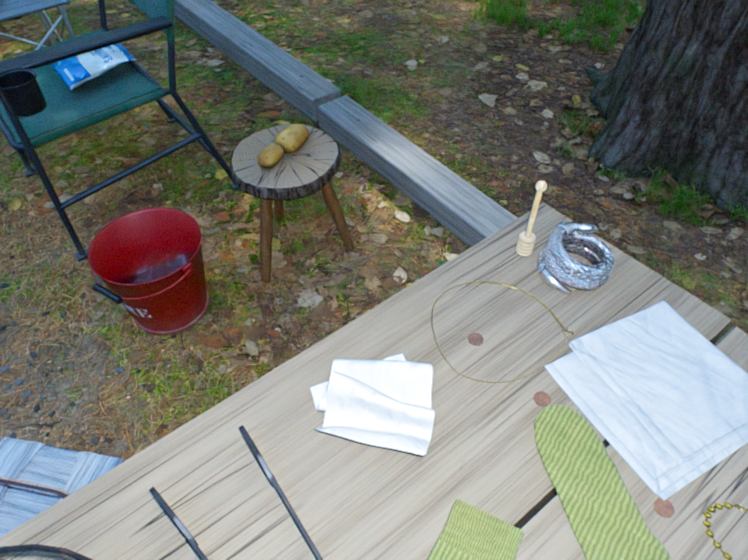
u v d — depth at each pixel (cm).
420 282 68.9
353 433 53.1
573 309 66.1
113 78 176.8
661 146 199.3
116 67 180.6
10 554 48.4
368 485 52.3
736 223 190.0
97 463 102.9
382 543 48.9
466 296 67.4
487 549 48.1
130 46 274.1
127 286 140.1
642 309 66.0
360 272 175.2
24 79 137.5
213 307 166.4
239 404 57.9
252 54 248.7
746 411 56.8
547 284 68.6
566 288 67.3
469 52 269.9
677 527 49.7
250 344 157.4
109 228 153.6
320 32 283.9
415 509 50.8
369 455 54.2
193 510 50.8
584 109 236.7
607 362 60.7
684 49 178.8
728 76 176.4
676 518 50.3
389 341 63.1
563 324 64.6
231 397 58.4
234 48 258.5
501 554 47.9
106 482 52.5
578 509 50.3
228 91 246.9
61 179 206.6
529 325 64.5
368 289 170.8
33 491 99.8
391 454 54.3
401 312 65.8
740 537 49.2
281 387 59.2
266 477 51.8
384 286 171.4
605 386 58.8
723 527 49.7
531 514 53.2
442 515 50.5
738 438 54.9
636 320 64.4
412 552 48.4
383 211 194.3
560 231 67.3
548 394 58.5
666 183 199.9
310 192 149.7
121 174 171.7
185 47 273.6
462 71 258.1
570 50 271.3
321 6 304.6
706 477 52.7
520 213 193.5
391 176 202.1
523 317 65.3
